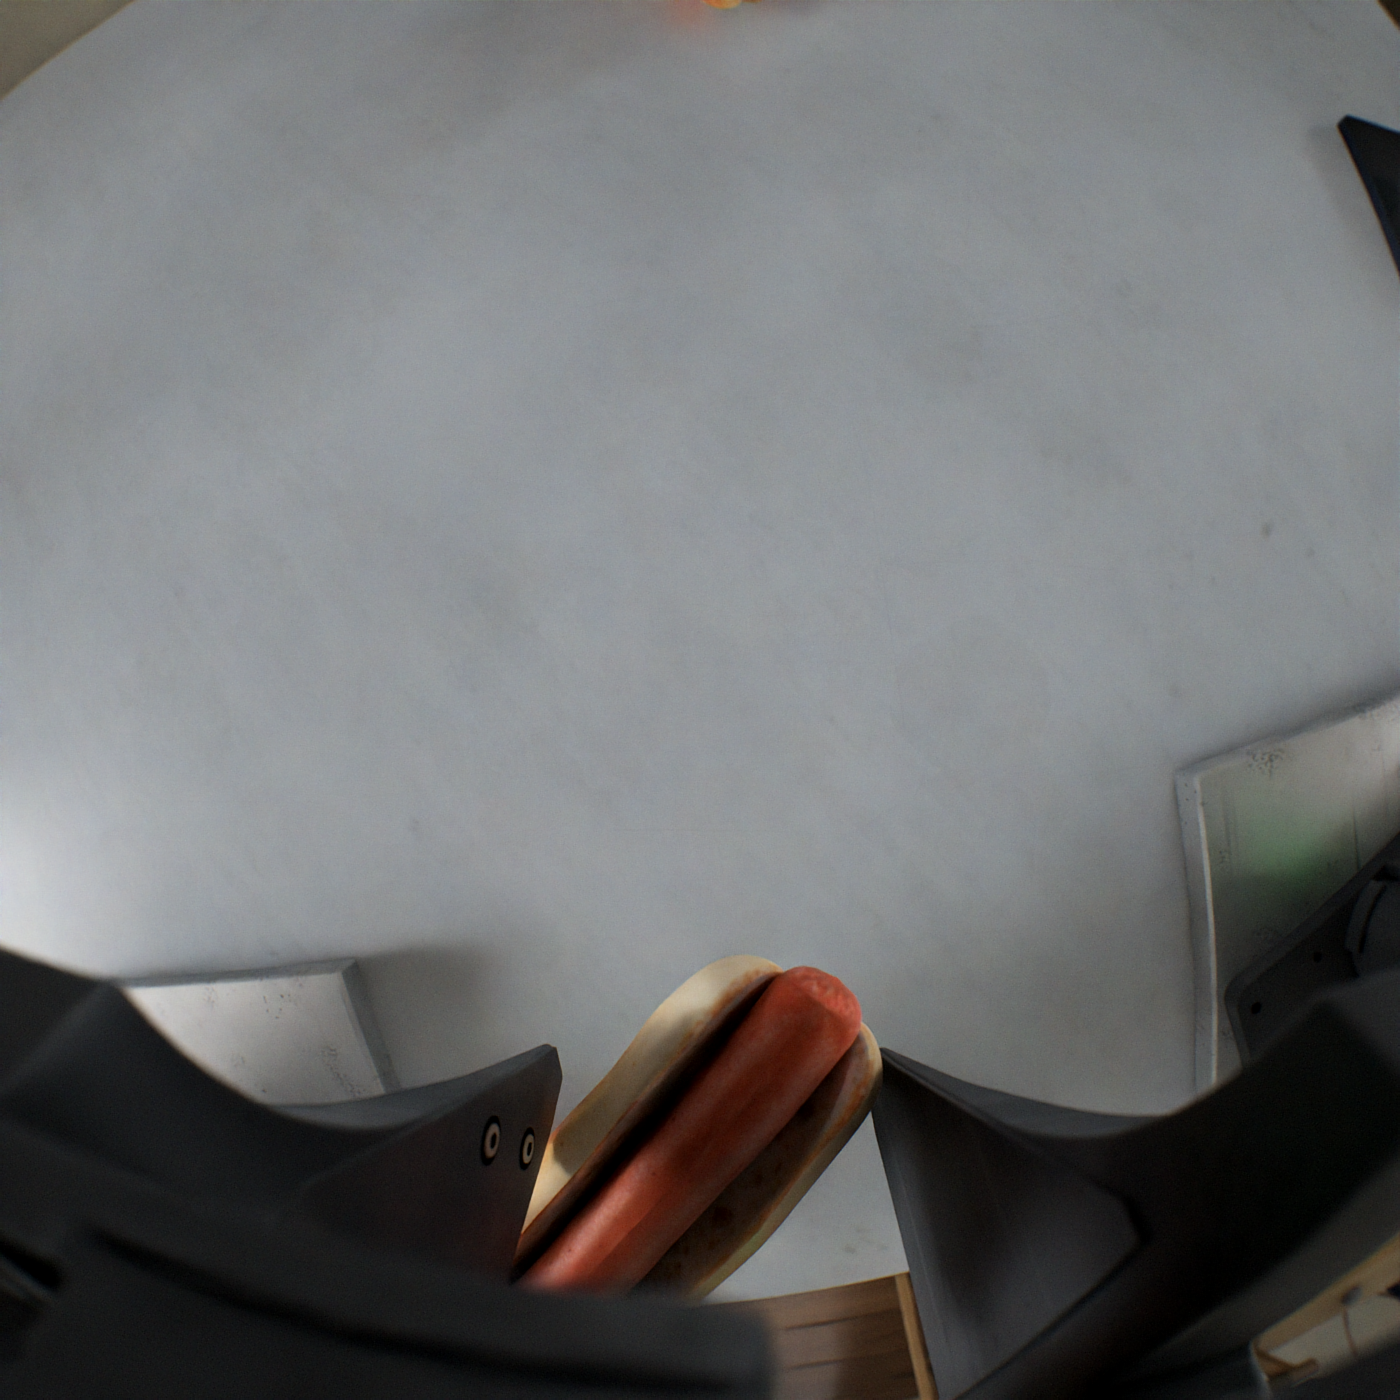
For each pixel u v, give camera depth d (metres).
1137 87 0.243
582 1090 0.265
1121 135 0.245
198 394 0.283
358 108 0.278
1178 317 0.244
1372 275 0.231
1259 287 0.239
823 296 0.258
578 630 0.266
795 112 0.259
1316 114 0.231
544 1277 0.102
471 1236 0.077
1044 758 0.251
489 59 0.272
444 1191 0.071
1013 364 0.252
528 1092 0.106
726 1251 0.105
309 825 0.275
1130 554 0.248
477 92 0.272
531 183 0.269
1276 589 0.241
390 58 0.278
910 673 0.255
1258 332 0.240
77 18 0.445
